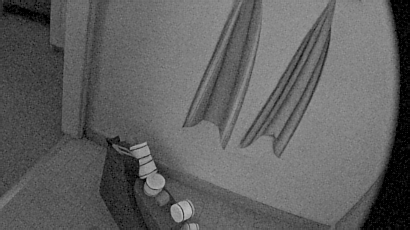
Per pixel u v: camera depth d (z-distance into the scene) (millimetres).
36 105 1674
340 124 743
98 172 1313
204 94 987
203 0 883
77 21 1133
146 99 1195
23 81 1861
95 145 1461
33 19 2747
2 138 1415
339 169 794
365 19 550
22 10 2934
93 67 1266
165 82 1109
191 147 1181
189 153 1201
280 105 857
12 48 2217
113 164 1013
